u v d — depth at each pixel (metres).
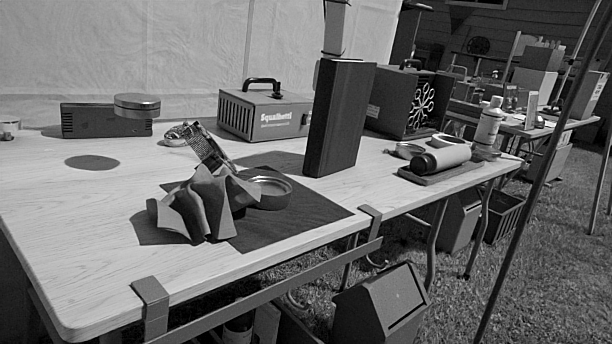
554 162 3.444
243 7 1.206
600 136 6.033
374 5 1.608
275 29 1.313
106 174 0.660
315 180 0.779
